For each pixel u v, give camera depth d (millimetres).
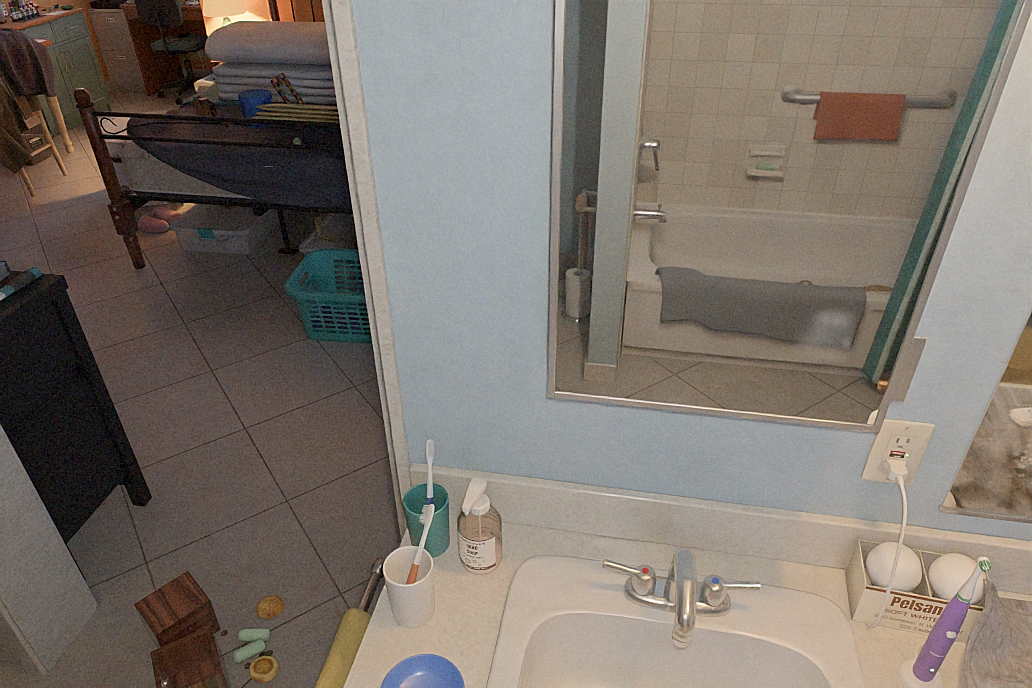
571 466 1177
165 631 1909
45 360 2002
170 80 6785
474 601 1127
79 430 2152
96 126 3432
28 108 4473
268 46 3836
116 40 6414
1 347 1858
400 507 1501
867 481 1079
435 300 1046
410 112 896
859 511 1114
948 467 1038
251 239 4121
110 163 3542
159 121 3655
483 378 1109
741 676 1100
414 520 1146
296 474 2577
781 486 1116
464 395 1136
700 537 1184
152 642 2042
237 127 3705
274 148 3438
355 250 3397
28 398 1958
